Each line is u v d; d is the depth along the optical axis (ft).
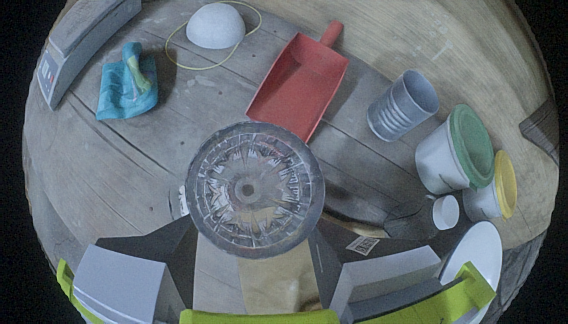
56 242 2.198
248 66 1.332
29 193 1.941
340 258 0.261
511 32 0.704
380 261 0.242
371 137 1.395
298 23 1.571
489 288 0.174
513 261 2.477
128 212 0.877
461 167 1.068
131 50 0.879
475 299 0.169
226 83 1.252
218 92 1.219
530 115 1.011
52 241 2.117
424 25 1.147
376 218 1.216
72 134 0.870
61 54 0.665
